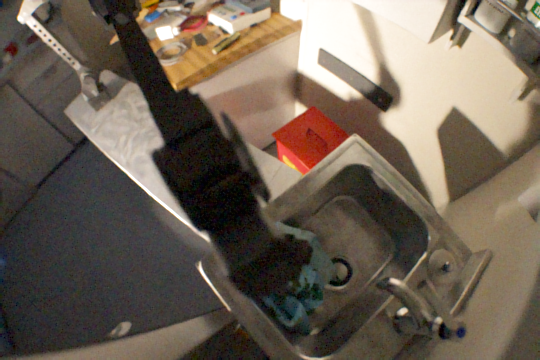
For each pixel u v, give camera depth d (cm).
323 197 49.2
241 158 24.5
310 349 36.2
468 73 46.1
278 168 68.4
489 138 51.5
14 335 100.9
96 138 77.2
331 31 75.7
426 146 75.7
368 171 45.3
